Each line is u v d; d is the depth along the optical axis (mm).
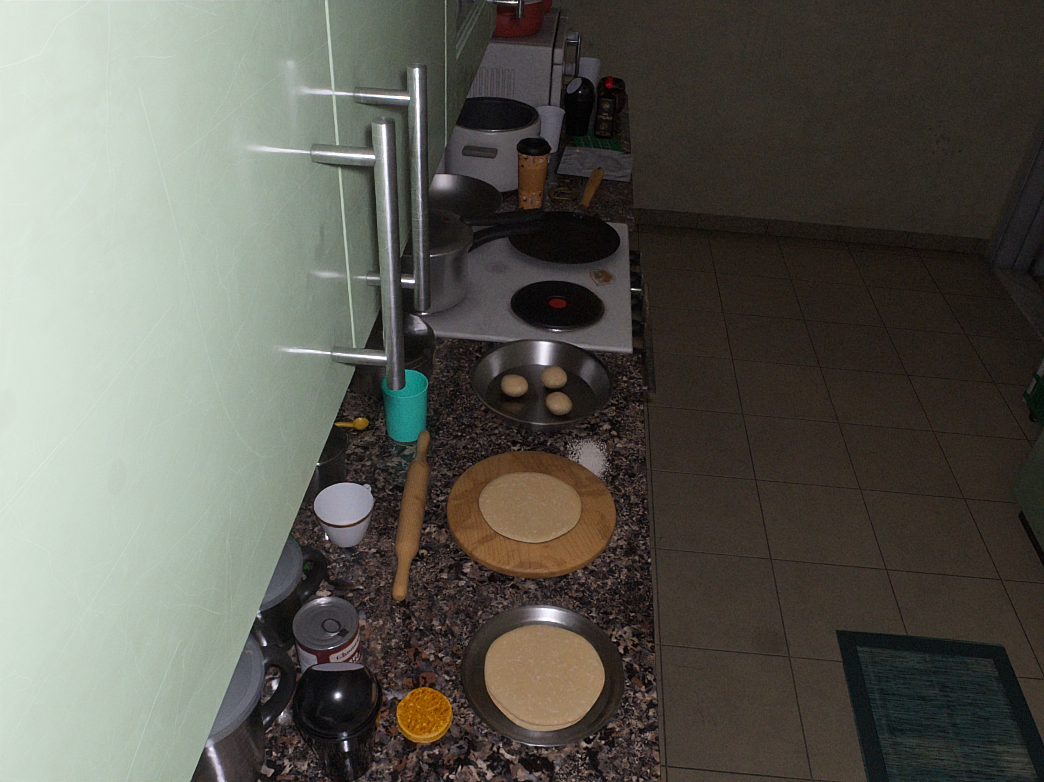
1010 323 3506
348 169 515
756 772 1902
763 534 2488
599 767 974
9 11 196
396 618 1125
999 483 2713
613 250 1921
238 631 393
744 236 4006
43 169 215
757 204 3949
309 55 420
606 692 1049
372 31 540
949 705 2055
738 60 3564
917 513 2587
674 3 3449
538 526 1215
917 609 2292
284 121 393
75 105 226
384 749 978
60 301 228
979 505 2627
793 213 3960
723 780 1884
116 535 271
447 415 1464
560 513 1237
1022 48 3430
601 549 1199
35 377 220
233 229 345
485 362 1536
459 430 1434
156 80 269
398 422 1375
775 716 2017
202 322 323
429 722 997
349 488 1230
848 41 3478
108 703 274
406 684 1047
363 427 1411
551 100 2393
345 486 1228
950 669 2139
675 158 3849
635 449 1418
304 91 418
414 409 1362
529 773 964
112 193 250
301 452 471
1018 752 1962
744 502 2590
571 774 966
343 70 483
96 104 236
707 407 2954
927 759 1940
